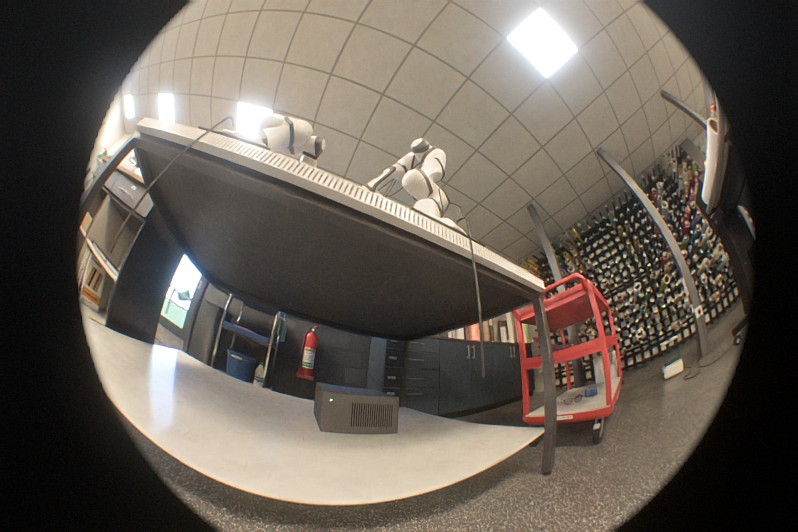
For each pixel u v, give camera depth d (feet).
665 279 3.511
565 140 5.463
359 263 2.139
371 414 2.089
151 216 1.014
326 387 2.285
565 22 1.654
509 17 2.275
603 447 0.923
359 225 1.427
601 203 7.568
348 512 0.635
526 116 5.113
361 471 0.894
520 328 3.583
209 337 2.852
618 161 5.288
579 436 1.667
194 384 1.019
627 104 2.983
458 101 5.092
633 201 6.153
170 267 1.743
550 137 5.548
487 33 2.953
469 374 6.520
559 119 4.841
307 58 3.505
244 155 0.912
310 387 4.891
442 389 5.689
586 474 0.600
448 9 2.424
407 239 1.582
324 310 3.796
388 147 6.683
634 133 3.798
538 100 4.495
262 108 4.602
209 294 4.166
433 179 2.969
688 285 1.548
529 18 2.074
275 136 1.620
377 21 2.802
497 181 7.660
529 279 2.256
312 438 1.335
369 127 5.982
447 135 6.193
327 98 4.898
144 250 0.942
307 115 5.314
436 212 2.423
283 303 3.777
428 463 1.150
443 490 1.210
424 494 1.134
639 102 2.530
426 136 6.278
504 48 3.270
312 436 1.390
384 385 4.892
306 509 0.485
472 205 8.912
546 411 1.638
